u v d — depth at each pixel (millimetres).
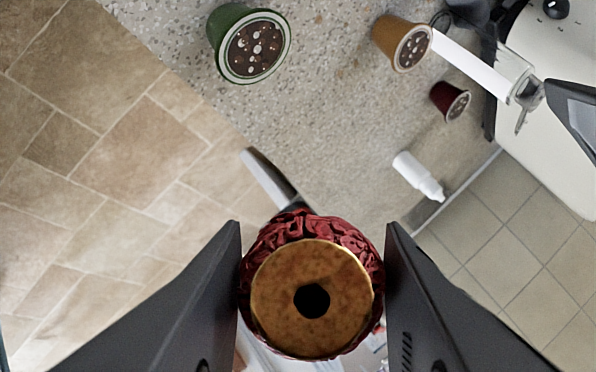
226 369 82
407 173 378
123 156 1305
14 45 801
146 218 1602
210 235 1986
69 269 1506
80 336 1900
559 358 482
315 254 71
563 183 366
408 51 220
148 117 1260
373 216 469
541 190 582
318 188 337
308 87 239
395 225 92
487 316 58
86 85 1031
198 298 65
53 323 1675
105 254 1591
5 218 1126
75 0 833
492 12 283
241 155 1658
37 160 1081
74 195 1275
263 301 70
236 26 144
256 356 2222
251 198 1973
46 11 800
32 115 971
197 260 77
